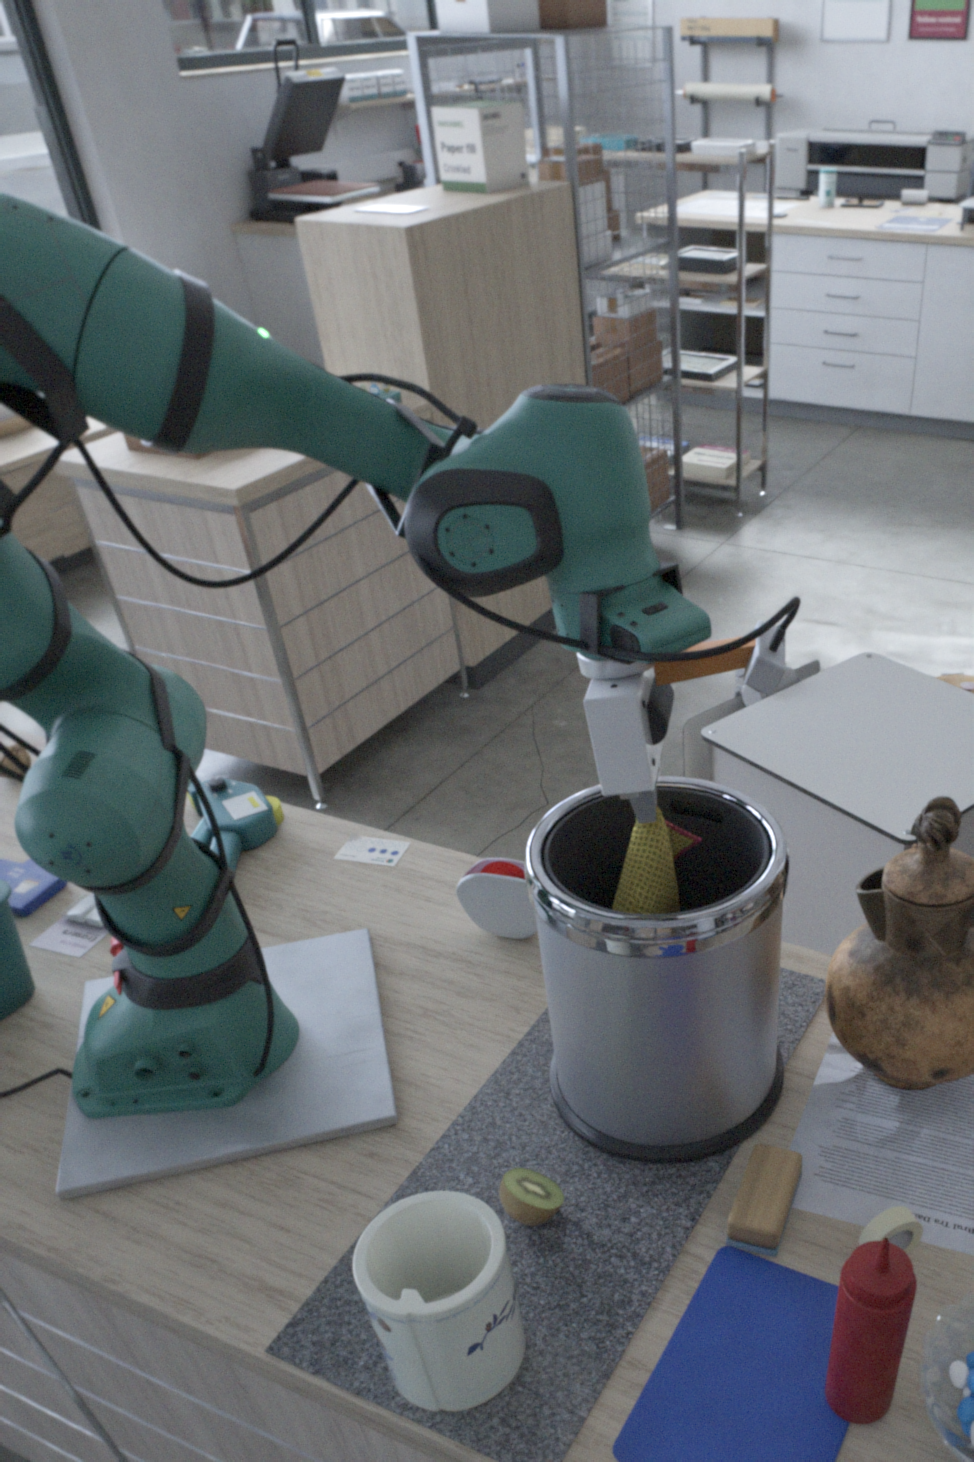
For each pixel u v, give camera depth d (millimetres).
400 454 889
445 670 3684
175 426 762
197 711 1044
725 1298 995
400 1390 923
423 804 3341
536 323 3605
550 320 3668
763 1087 1128
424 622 3519
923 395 5768
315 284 3184
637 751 892
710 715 2009
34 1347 1309
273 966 1312
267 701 3139
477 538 809
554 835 1023
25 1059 1223
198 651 3131
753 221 5608
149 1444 1375
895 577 4550
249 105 5589
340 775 3465
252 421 813
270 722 3187
